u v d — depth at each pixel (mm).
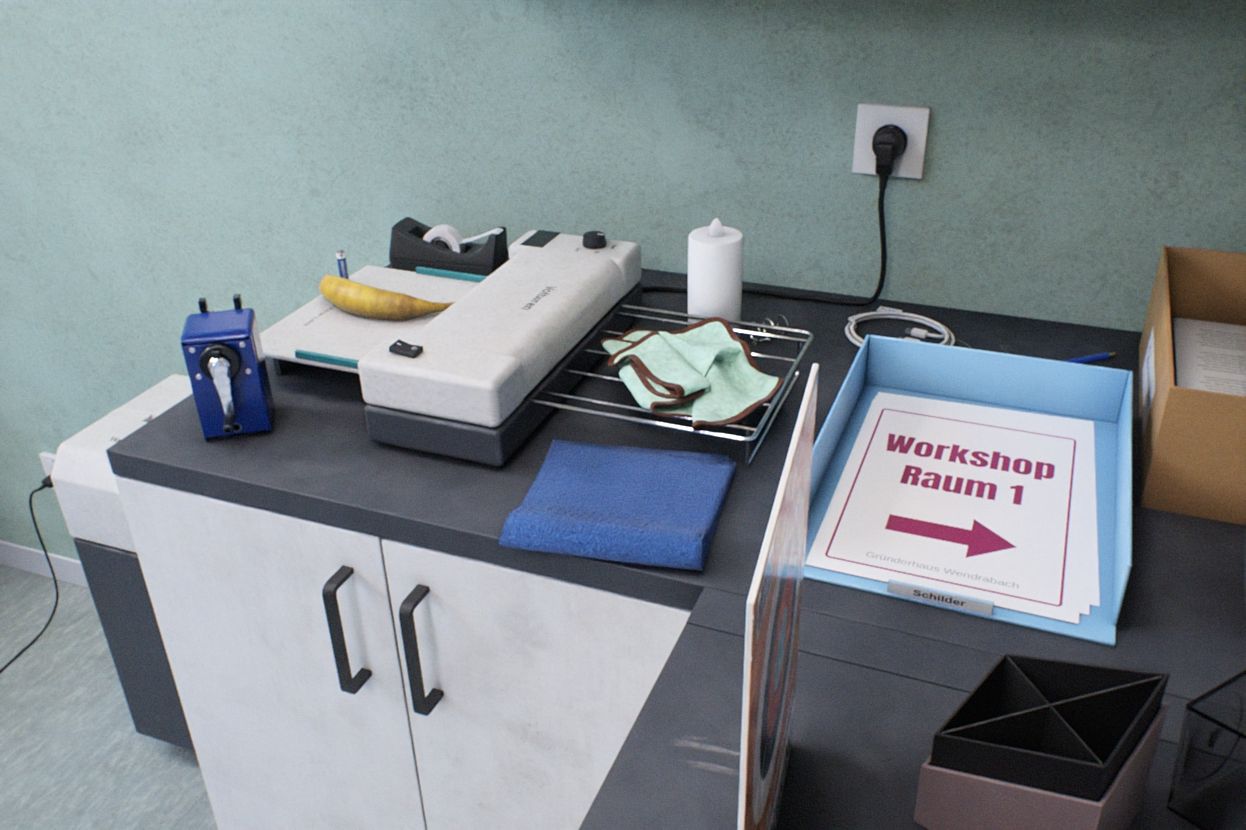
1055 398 1108
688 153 1389
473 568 989
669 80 1354
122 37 1637
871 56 1252
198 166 1700
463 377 1015
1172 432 938
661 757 740
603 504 984
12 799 1874
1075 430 1085
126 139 1728
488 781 1129
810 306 1368
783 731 658
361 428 1131
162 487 1103
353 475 1053
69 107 1741
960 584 882
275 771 1270
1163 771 723
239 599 1141
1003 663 712
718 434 1016
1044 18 1170
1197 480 950
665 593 916
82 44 1671
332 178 1615
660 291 1419
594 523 933
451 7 1417
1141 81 1164
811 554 920
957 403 1138
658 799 710
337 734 1190
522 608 990
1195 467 945
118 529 1662
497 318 1124
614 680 989
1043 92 1204
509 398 1035
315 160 1611
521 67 1419
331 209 1643
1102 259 1263
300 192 1650
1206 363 1110
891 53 1243
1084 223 1252
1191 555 918
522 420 1070
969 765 645
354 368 1144
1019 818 630
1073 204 1246
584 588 949
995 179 1265
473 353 1055
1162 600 870
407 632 1009
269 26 1533
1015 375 1113
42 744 1979
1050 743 648
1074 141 1215
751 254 1422
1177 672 801
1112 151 1206
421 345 1073
